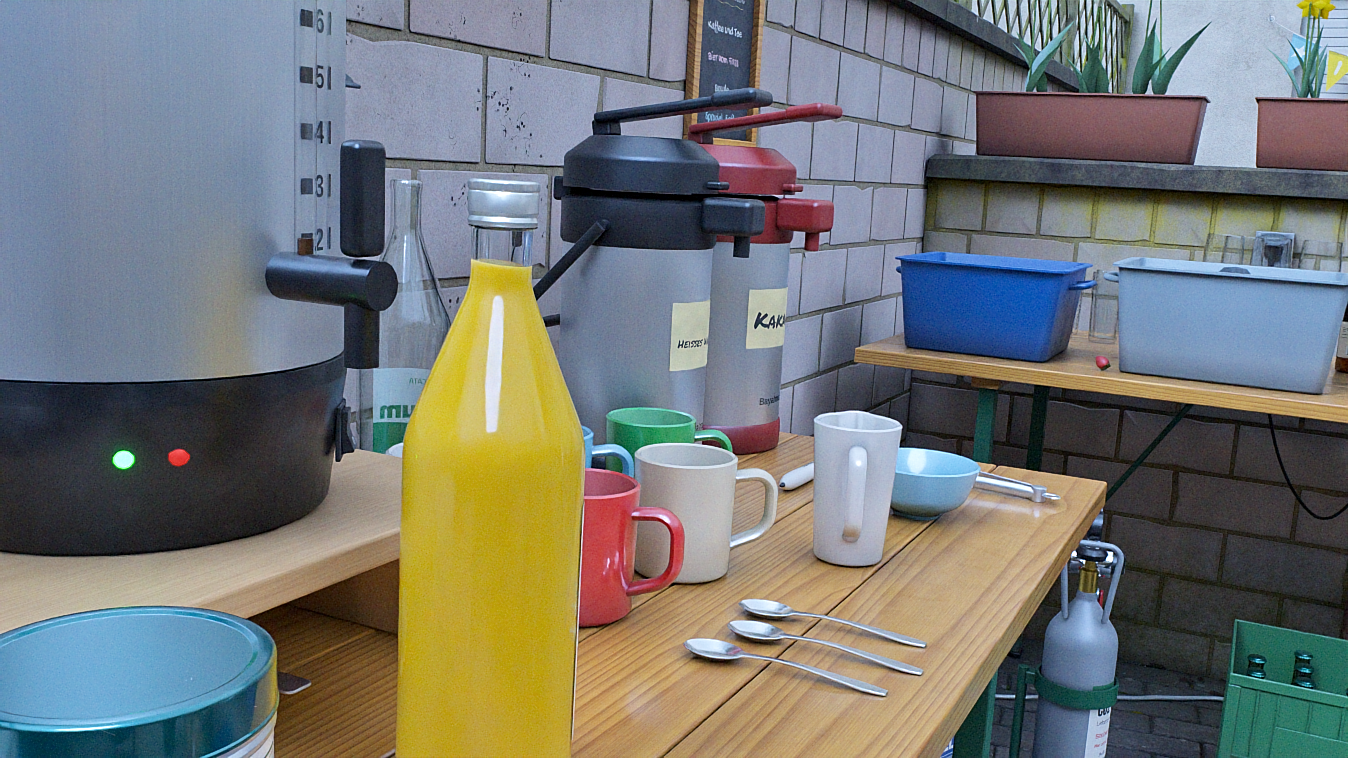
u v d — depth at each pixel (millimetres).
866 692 743
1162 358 2091
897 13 2556
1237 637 2320
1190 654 2793
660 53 1662
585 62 1495
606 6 1522
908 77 2681
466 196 1317
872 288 2641
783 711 711
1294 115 2569
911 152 2772
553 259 1487
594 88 1522
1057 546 1070
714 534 916
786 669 771
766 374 1354
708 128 1350
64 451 558
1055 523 1143
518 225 530
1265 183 2559
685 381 1170
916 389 3003
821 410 2443
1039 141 2816
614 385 1148
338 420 673
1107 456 2818
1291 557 2670
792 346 2253
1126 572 2834
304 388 624
